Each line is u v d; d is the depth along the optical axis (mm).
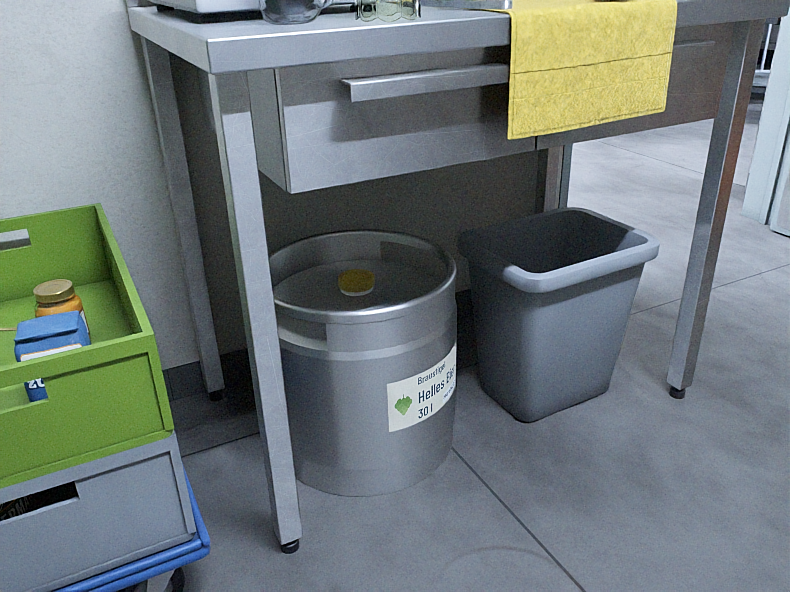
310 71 879
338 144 937
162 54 1266
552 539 1217
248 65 810
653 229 2488
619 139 3604
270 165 988
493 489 1332
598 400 1579
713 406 1547
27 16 1201
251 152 886
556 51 993
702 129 3743
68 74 1264
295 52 829
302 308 1160
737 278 2117
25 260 1303
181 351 1588
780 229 2401
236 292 1593
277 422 1074
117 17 1264
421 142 995
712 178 1345
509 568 1163
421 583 1141
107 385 875
